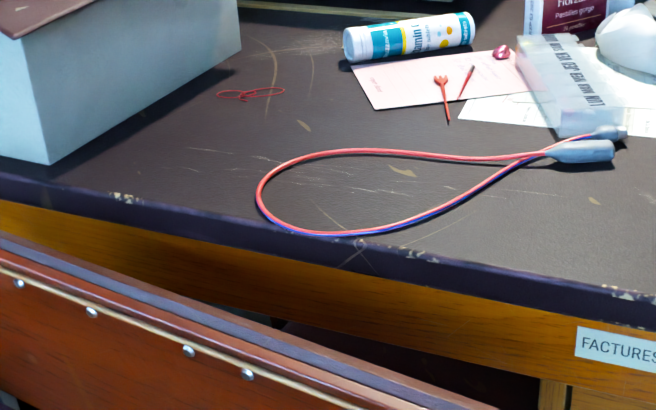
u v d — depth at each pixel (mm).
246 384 400
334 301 562
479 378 838
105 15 625
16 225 653
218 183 566
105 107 641
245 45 813
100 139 635
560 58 680
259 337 392
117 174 583
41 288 456
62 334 475
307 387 372
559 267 466
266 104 683
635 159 576
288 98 693
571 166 570
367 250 496
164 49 695
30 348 510
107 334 446
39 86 577
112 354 457
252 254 571
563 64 669
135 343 435
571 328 500
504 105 663
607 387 509
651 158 577
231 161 595
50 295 455
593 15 813
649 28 695
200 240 545
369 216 522
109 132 645
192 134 637
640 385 499
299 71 746
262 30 852
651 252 476
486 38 807
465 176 563
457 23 770
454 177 563
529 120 637
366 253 497
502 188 547
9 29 531
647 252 476
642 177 553
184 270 603
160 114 672
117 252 622
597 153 565
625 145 595
